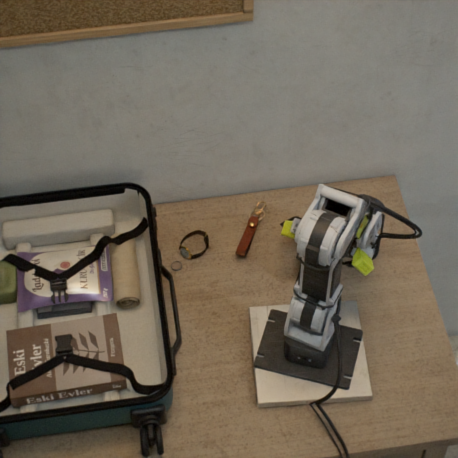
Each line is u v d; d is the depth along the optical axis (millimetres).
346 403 1883
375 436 1843
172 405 1883
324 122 2064
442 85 2033
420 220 2373
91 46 1818
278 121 2041
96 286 1986
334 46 1907
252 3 1774
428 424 1857
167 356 1825
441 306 2682
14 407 1875
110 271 2020
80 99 1913
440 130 2138
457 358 2768
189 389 1903
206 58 1881
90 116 1951
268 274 2061
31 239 2074
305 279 1770
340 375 1765
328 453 1823
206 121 2010
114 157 2050
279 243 2108
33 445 1835
